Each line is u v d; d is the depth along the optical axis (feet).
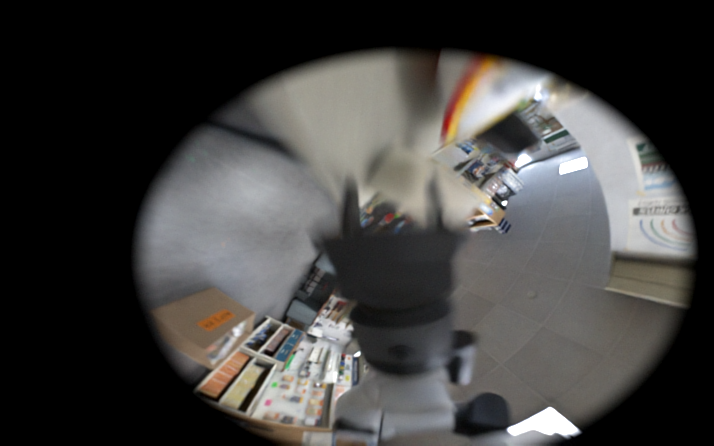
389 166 0.393
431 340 0.236
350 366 5.887
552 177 5.482
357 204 0.366
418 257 0.280
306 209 3.636
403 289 0.277
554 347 1.960
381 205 11.039
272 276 4.222
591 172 2.950
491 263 6.396
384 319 0.260
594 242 2.546
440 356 0.252
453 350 0.312
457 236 0.275
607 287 1.319
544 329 2.561
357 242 0.264
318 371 4.334
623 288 1.046
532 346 2.441
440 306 0.323
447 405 0.169
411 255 0.279
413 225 0.270
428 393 0.200
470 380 2.727
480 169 4.697
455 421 0.317
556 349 1.879
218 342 0.813
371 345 0.228
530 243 5.047
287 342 4.378
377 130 0.195
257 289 3.461
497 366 2.635
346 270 0.271
